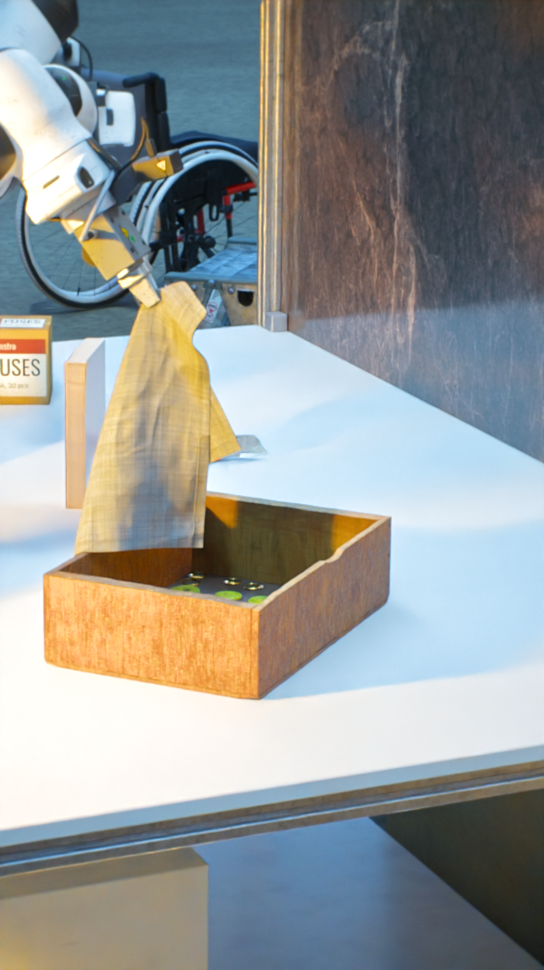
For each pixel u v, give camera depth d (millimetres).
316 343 4171
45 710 2655
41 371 3787
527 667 2789
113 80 7981
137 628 2720
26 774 2497
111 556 2872
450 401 3771
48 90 2758
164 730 2607
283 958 3607
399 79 3812
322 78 4049
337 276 4074
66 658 2765
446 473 3488
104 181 2782
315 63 4067
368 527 2956
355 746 2573
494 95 3560
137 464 2832
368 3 3878
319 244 4122
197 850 3942
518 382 3582
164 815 2439
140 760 2533
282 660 2727
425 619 2932
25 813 2409
